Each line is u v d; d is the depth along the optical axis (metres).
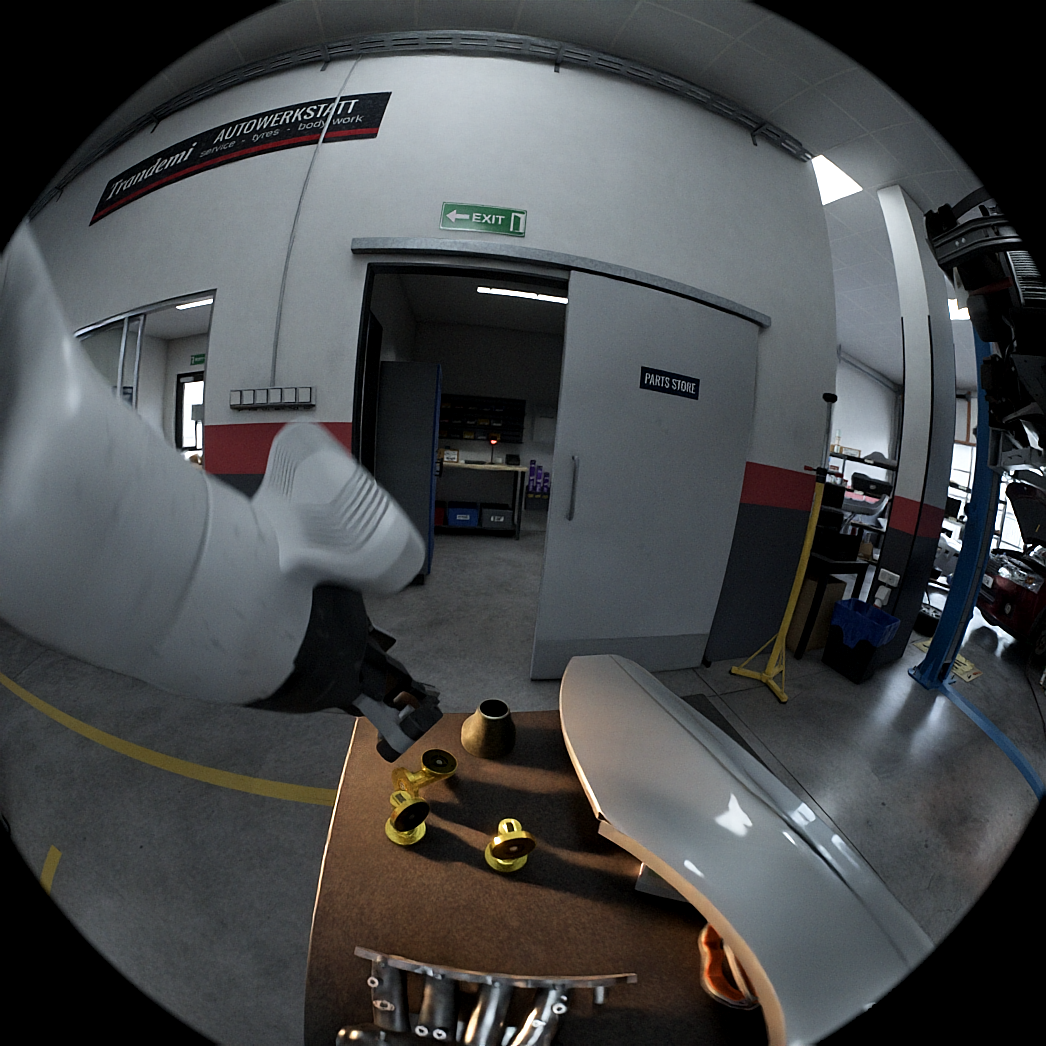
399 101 1.116
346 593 0.154
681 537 1.955
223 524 0.091
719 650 2.292
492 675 2.078
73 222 0.711
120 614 0.059
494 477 5.168
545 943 0.265
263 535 0.108
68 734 0.824
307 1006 0.137
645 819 0.299
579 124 1.294
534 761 0.551
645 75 1.093
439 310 3.979
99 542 0.051
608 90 1.210
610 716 0.480
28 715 0.712
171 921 0.417
